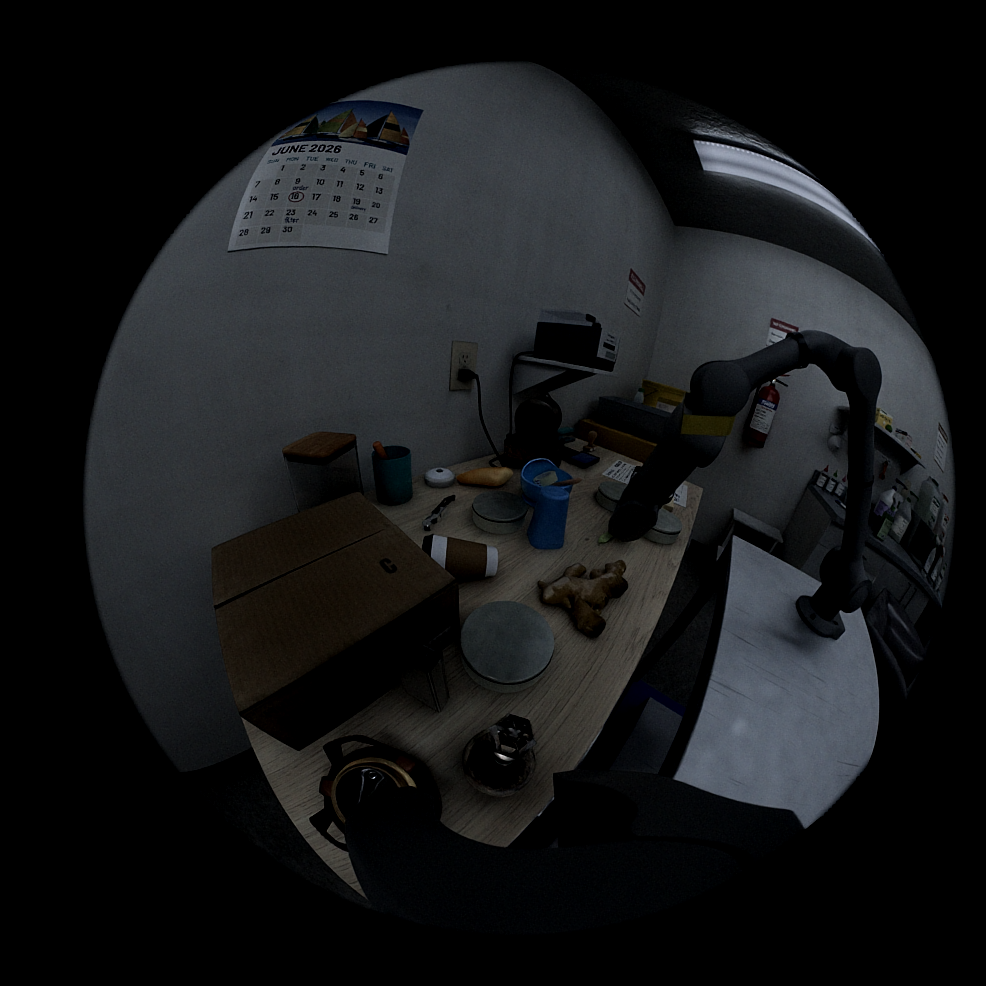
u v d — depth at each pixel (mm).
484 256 520
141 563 187
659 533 522
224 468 314
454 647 291
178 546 262
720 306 1306
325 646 163
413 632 227
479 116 248
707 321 1405
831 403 1019
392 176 270
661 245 1185
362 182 244
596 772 73
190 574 289
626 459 987
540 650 269
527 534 503
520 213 511
